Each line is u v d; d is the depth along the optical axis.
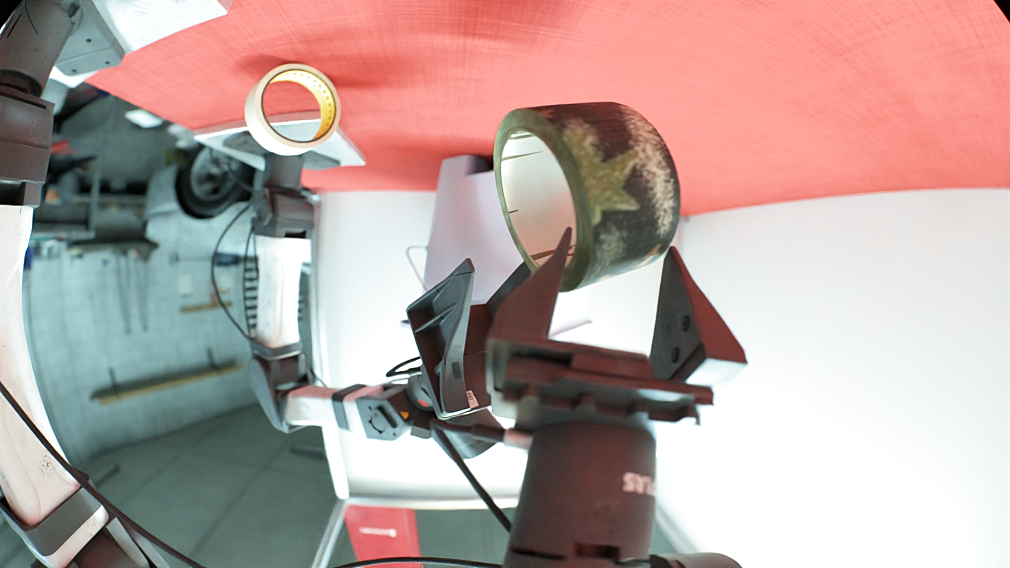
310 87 0.243
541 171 0.213
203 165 1.521
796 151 0.307
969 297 0.171
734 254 0.724
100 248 1.704
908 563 0.145
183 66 0.151
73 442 1.406
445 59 0.235
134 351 2.446
